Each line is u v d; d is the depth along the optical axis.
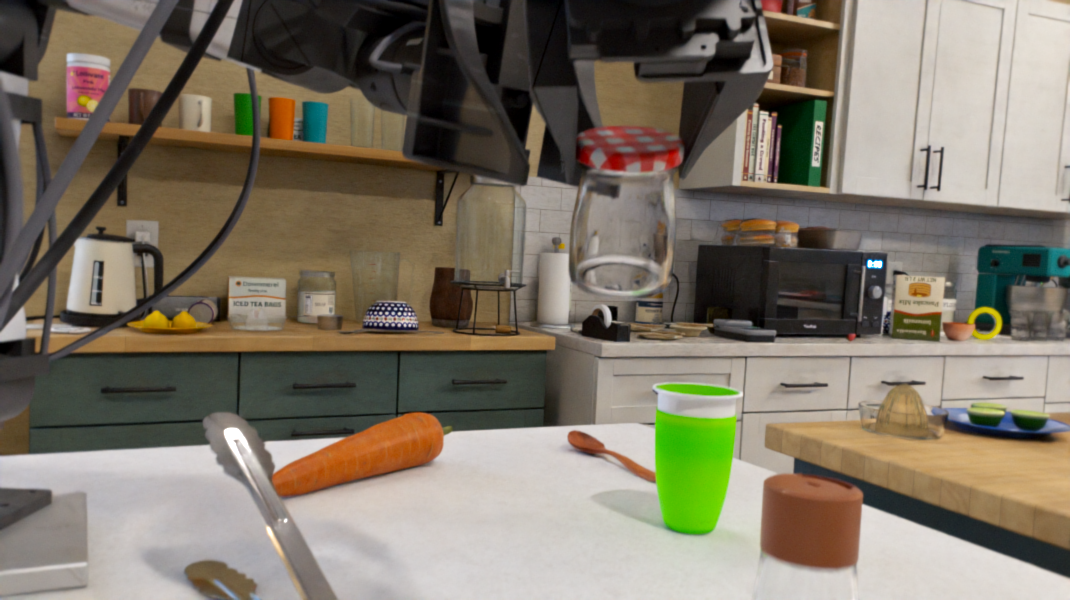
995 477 1.112
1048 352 3.239
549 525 0.848
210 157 2.612
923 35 3.271
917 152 3.305
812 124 3.148
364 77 0.619
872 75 3.193
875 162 3.237
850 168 3.182
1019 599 0.728
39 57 0.705
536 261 3.066
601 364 2.502
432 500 0.912
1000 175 3.496
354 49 0.626
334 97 2.741
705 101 0.435
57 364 2.095
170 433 2.210
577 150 0.460
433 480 0.988
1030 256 3.550
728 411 0.828
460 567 0.728
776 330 2.922
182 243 2.602
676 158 0.453
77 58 2.311
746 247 2.983
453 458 1.093
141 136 0.362
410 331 2.480
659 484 0.850
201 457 1.048
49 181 0.705
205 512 0.844
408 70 0.536
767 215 3.456
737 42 0.398
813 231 3.117
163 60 2.539
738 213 3.399
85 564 0.657
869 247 3.684
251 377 2.276
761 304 2.913
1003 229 3.993
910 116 3.285
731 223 3.142
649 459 1.140
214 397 2.244
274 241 2.707
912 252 3.784
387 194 2.836
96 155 2.492
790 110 3.248
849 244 3.090
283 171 2.699
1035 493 1.043
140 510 0.843
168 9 0.286
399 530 0.814
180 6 0.615
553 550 0.779
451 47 0.499
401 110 0.612
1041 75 3.542
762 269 2.914
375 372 2.408
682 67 0.401
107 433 2.152
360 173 2.795
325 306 2.615
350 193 2.788
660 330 2.906
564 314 2.896
